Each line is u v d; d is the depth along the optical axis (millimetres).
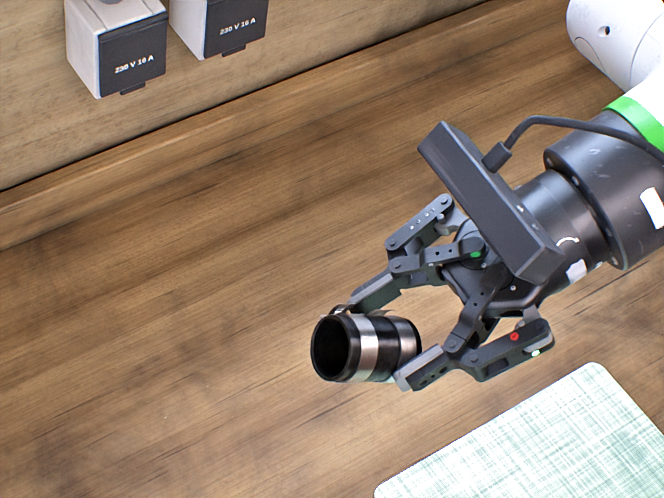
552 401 1111
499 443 1077
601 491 1060
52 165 1137
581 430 1096
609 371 1142
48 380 1058
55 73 1050
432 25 1314
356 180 1245
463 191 777
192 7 1029
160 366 1082
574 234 807
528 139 1313
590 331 1167
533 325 798
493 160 783
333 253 1184
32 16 986
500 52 1391
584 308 1183
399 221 1220
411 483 1042
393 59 1289
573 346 1154
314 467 1041
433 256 842
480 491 1046
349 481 1038
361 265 1180
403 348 816
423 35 1302
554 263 749
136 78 1018
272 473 1033
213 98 1208
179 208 1194
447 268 842
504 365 812
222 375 1085
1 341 1076
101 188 1154
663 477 1077
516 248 743
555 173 826
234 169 1233
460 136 803
